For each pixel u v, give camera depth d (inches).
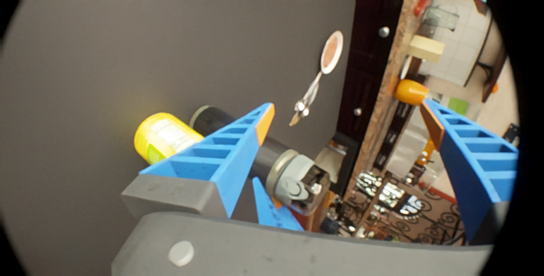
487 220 2.07
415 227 263.74
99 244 13.84
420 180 72.78
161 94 12.99
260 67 18.76
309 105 29.84
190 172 3.99
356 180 60.74
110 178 12.68
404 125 54.74
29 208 9.63
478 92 45.53
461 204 2.76
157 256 2.04
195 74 14.19
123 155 12.75
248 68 17.70
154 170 3.86
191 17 12.30
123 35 10.08
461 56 43.87
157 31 11.23
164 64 12.33
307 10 20.31
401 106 52.34
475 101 47.13
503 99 41.61
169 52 12.25
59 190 10.60
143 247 2.19
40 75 8.17
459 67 45.48
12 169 8.48
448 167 3.26
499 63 34.63
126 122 12.07
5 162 8.14
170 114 14.06
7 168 8.28
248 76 18.11
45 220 10.50
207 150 4.18
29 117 8.41
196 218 2.34
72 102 9.59
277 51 19.58
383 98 38.17
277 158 11.87
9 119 7.78
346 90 44.44
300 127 30.74
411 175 61.89
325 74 29.50
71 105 9.60
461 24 40.22
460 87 48.05
